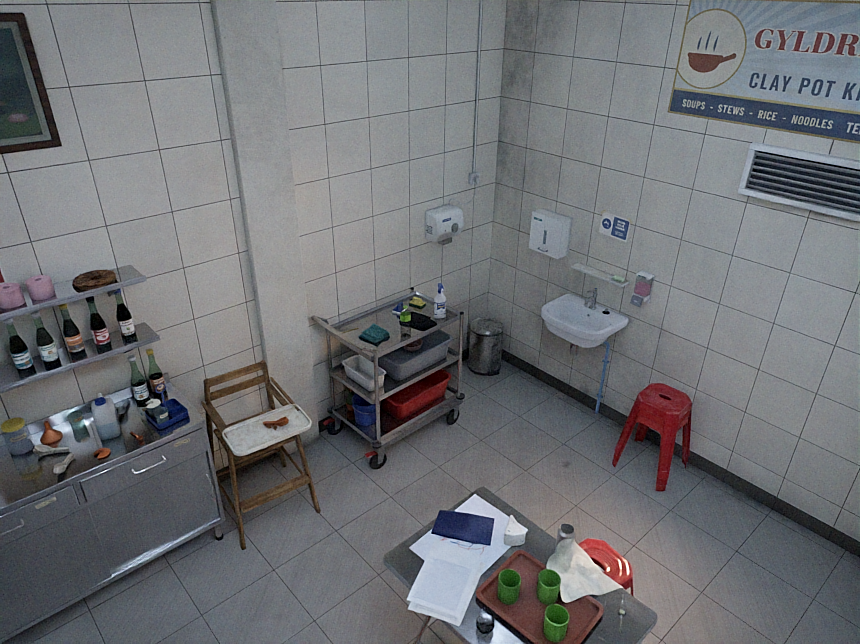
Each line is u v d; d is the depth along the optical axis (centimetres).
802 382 339.7
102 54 262.8
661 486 388.4
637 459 414.9
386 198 395.9
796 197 309.9
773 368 349.1
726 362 369.0
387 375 403.3
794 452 356.0
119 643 298.4
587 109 383.9
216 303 342.0
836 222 302.8
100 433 294.0
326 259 381.7
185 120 295.1
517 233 460.6
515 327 494.8
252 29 294.5
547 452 419.6
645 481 397.1
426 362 408.5
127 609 314.0
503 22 407.6
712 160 337.2
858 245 299.1
